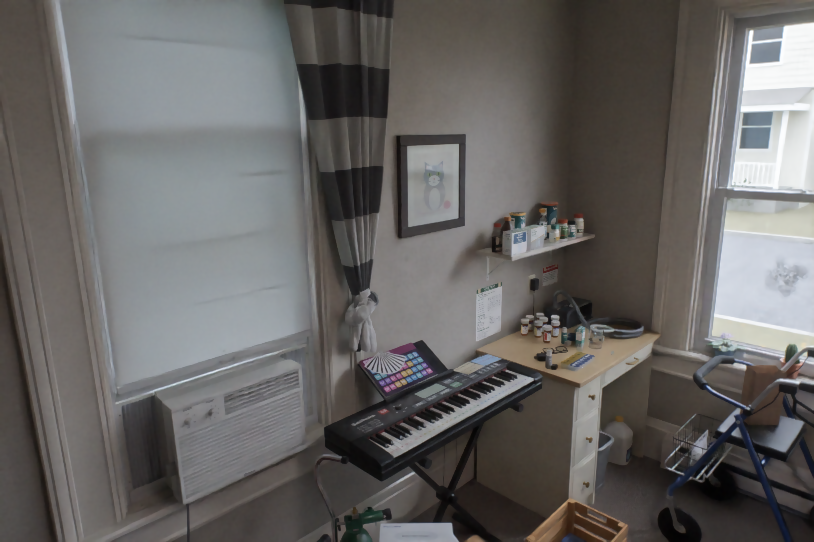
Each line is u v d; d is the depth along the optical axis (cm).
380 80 210.5
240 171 187.6
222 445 184.4
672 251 292.9
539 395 262.6
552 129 310.5
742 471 286.5
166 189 171.4
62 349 154.2
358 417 206.9
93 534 167.4
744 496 286.3
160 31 163.6
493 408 220.3
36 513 157.4
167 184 171.4
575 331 304.8
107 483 168.4
